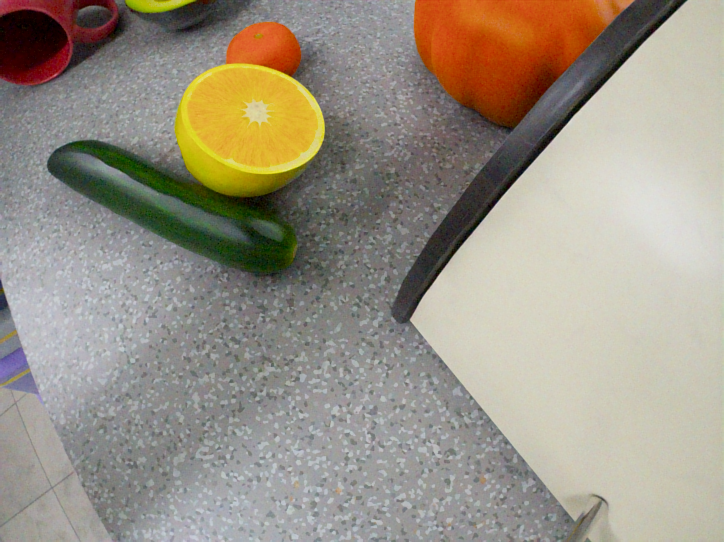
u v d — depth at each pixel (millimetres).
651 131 105
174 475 197
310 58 295
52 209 250
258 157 204
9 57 275
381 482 199
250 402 212
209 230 210
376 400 214
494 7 199
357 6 319
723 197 96
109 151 222
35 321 223
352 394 214
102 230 244
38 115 281
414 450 205
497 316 155
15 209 250
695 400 109
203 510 191
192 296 231
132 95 284
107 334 222
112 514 187
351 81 287
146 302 229
